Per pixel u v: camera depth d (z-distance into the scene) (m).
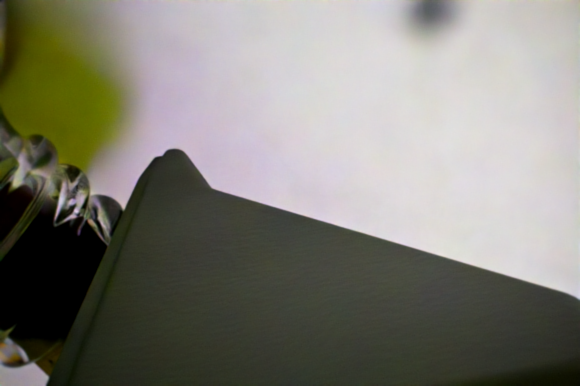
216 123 0.123
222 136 0.123
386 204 0.129
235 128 0.123
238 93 0.121
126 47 0.118
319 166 0.126
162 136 0.123
